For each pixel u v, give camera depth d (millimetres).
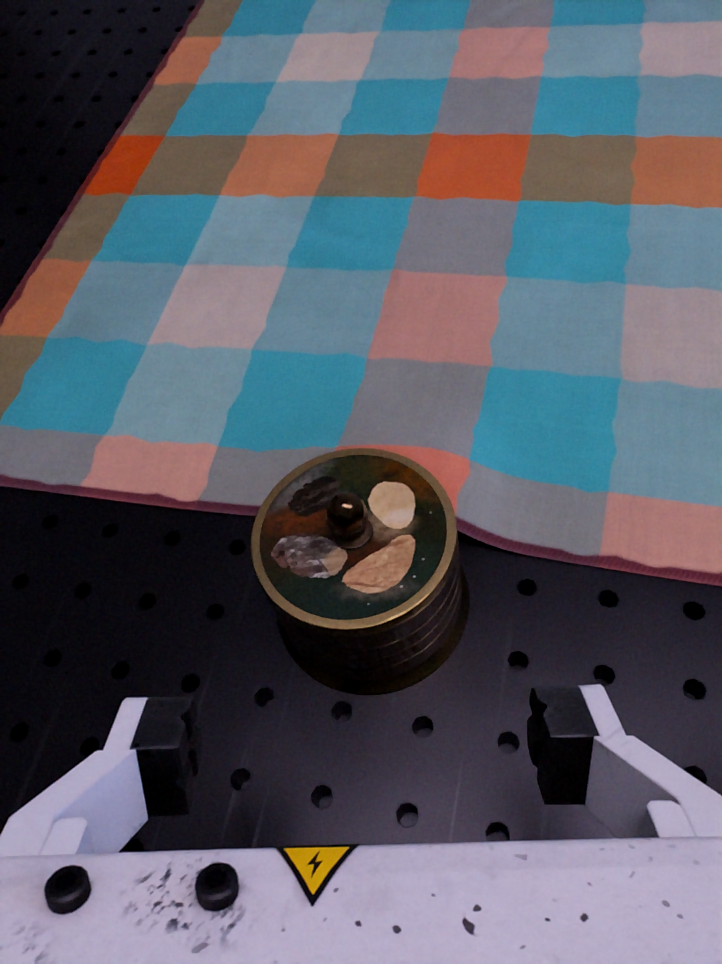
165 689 251
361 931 105
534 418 288
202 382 322
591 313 313
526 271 331
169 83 456
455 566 220
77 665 260
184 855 118
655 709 227
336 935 105
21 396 332
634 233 334
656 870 113
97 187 409
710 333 299
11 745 248
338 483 230
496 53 425
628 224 338
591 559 254
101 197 403
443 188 369
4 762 245
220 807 229
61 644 265
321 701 242
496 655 242
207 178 400
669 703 227
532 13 442
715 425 276
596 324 309
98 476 302
